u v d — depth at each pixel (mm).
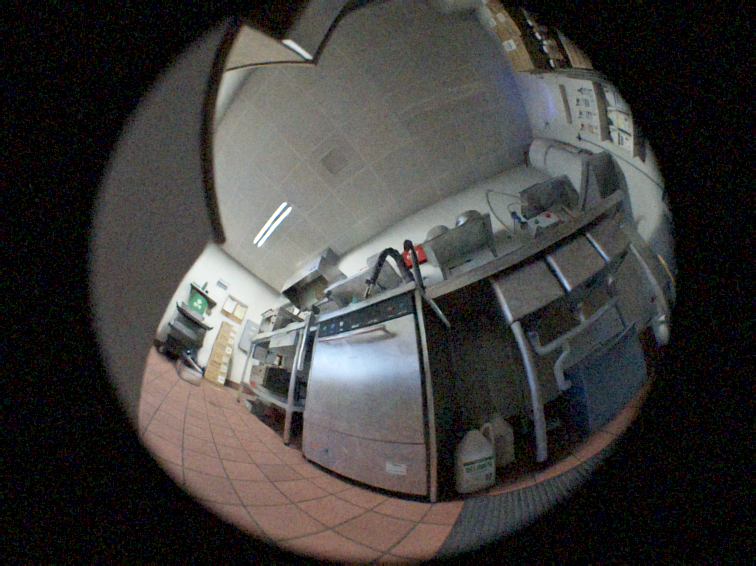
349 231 2530
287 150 1550
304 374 1636
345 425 459
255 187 1843
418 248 1735
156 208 55
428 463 259
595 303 449
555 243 497
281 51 86
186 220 113
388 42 616
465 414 675
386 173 1881
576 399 202
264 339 1435
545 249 526
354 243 2705
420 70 891
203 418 302
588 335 413
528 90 624
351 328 773
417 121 1381
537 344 501
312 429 503
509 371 686
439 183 1951
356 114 1323
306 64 159
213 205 157
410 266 1678
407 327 610
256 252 2778
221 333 1833
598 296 444
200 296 1869
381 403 465
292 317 1849
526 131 1161
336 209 2244
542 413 223
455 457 278
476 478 170
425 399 429
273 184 1860
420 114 1286
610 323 298
